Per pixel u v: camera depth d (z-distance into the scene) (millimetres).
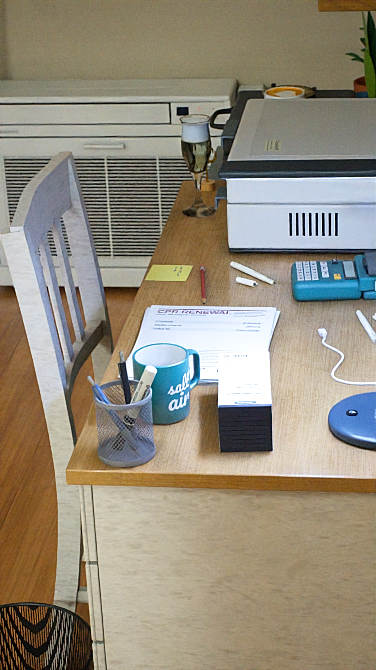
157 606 2188
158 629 2205
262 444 2115
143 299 2636
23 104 4461
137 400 2088
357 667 2187
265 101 3077
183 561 2149
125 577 2174
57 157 2845
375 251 2770
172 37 4452
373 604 2138
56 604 2819
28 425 3834
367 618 2150
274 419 2206
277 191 2745
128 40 4473
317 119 2944
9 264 2537
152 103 4408
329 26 4379
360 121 2919
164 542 2140
